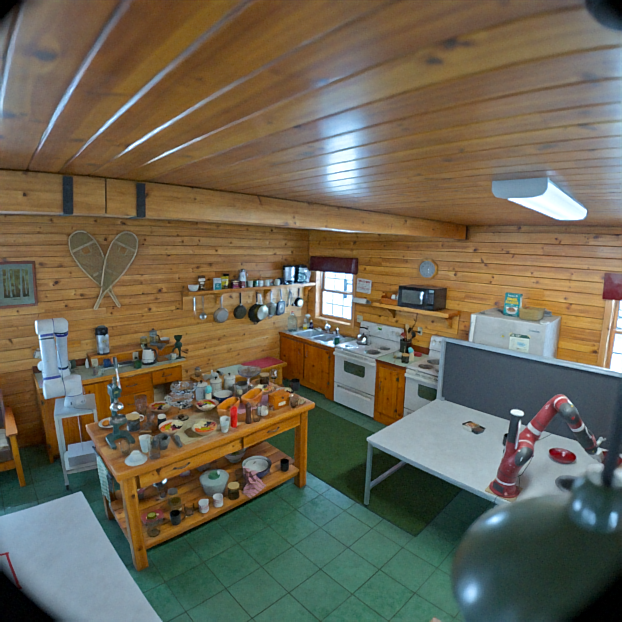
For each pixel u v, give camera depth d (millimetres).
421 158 1257
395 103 769
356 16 460
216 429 2888
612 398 2815
